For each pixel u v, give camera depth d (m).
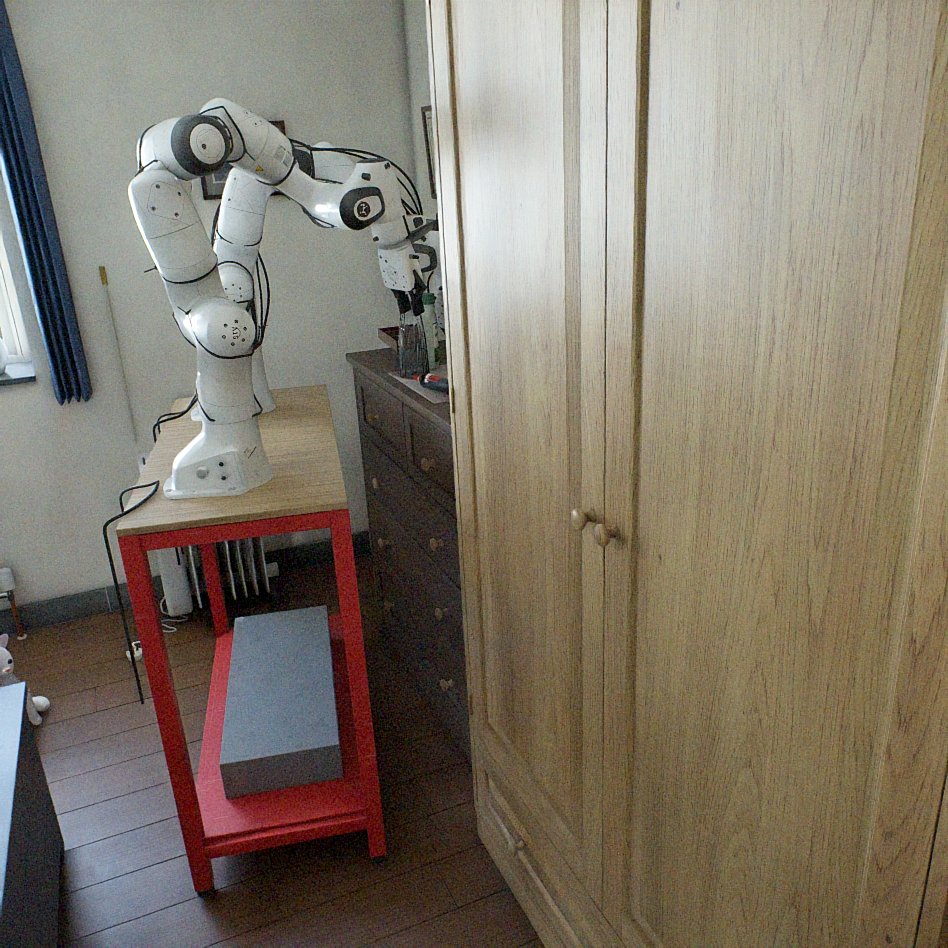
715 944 1.130
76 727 2.538
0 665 2.457
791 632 0.876
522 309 1.306
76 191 2.735
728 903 1.082
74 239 2.774
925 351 0.675
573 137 1.090
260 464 1.776
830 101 0.708
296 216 3.031
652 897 1.272
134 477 3.085
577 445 1.235
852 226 0.711
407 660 2.717
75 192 2.734
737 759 1.005
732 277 0.858
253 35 2.800
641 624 1.160
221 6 2.738
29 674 2.820
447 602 2.207
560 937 1.659
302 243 3.068
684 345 0.951
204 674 2.768
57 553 3.059
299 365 3.202
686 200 0.902
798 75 0.734
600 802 1.375
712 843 1.090
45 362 2.852
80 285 2.823
